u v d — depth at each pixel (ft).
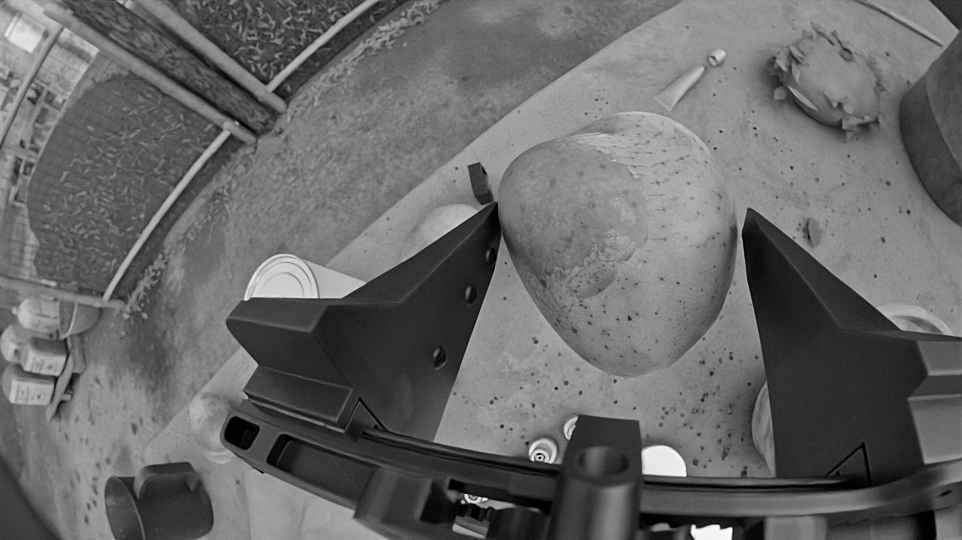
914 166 0.828
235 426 0.279
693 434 0.947
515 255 0.386
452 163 1.289
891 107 0.887
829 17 1.001
